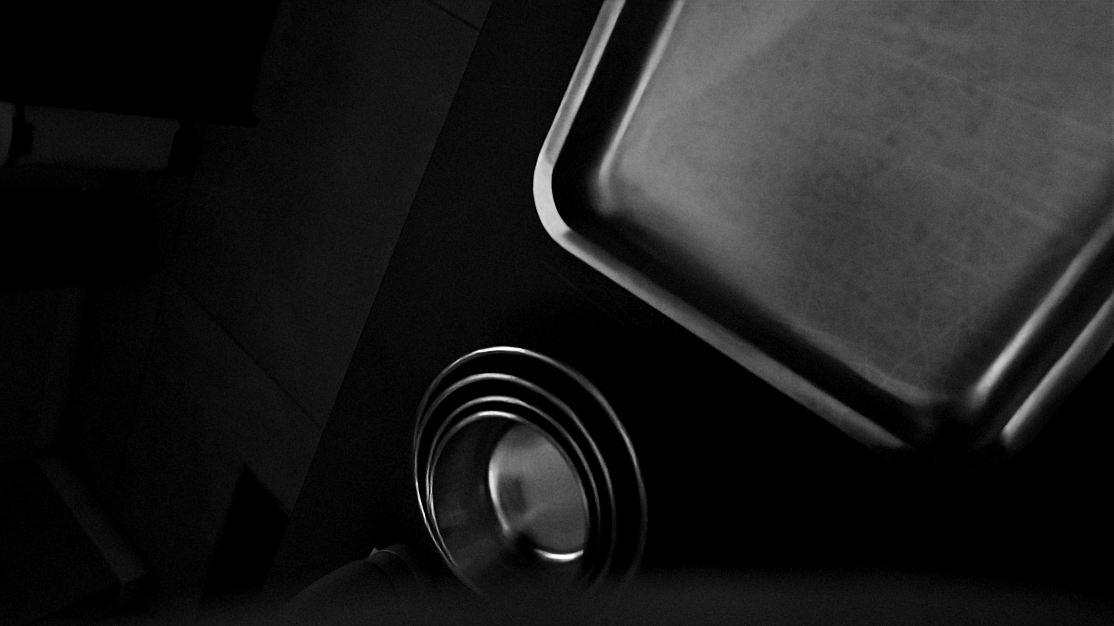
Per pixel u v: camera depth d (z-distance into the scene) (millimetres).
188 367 1828
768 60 210
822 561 224
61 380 2122
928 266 195
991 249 187
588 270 256
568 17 247
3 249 1544
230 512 1804
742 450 234
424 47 1295
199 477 1867
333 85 1428
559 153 231
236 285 1677
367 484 331
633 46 225
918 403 199
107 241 1725
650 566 258
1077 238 177
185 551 1952
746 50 213
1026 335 184
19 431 2124
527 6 255
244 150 1600
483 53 267
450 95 1278
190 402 1844
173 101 1395
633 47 226
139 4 1245
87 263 1699
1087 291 173
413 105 1325
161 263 1833
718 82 219
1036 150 179
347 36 1391
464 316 288
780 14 207
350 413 331
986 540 199
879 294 202
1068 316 175
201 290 1755
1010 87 180
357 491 336
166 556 2010
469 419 223
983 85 183
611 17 215
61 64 1206
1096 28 170
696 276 227
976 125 185
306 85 1469
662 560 255
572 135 230
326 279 1510
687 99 225
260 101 1550
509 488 249
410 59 1316
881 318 203
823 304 211
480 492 252
